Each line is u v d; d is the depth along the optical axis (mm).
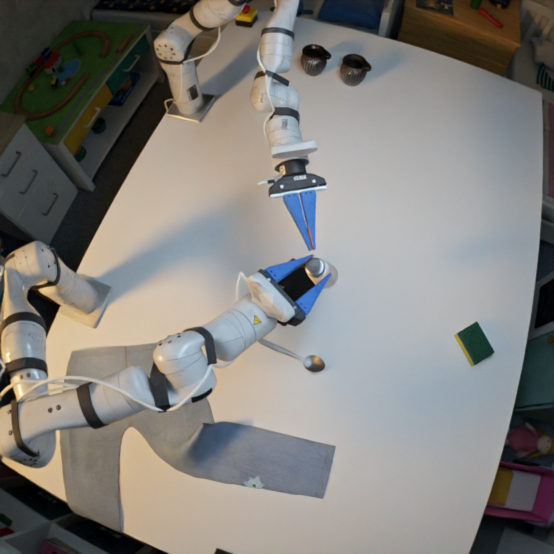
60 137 1815
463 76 1407
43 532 1256
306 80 1384
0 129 1557
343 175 1247
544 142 1937
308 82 1380
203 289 1129
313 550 899
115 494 939
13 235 2148
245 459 978
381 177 1245
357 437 997
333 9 1980
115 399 552
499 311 1101
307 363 1061
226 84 1381
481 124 1325
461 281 1132
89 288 1054
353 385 1042
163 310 1110
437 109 1343
